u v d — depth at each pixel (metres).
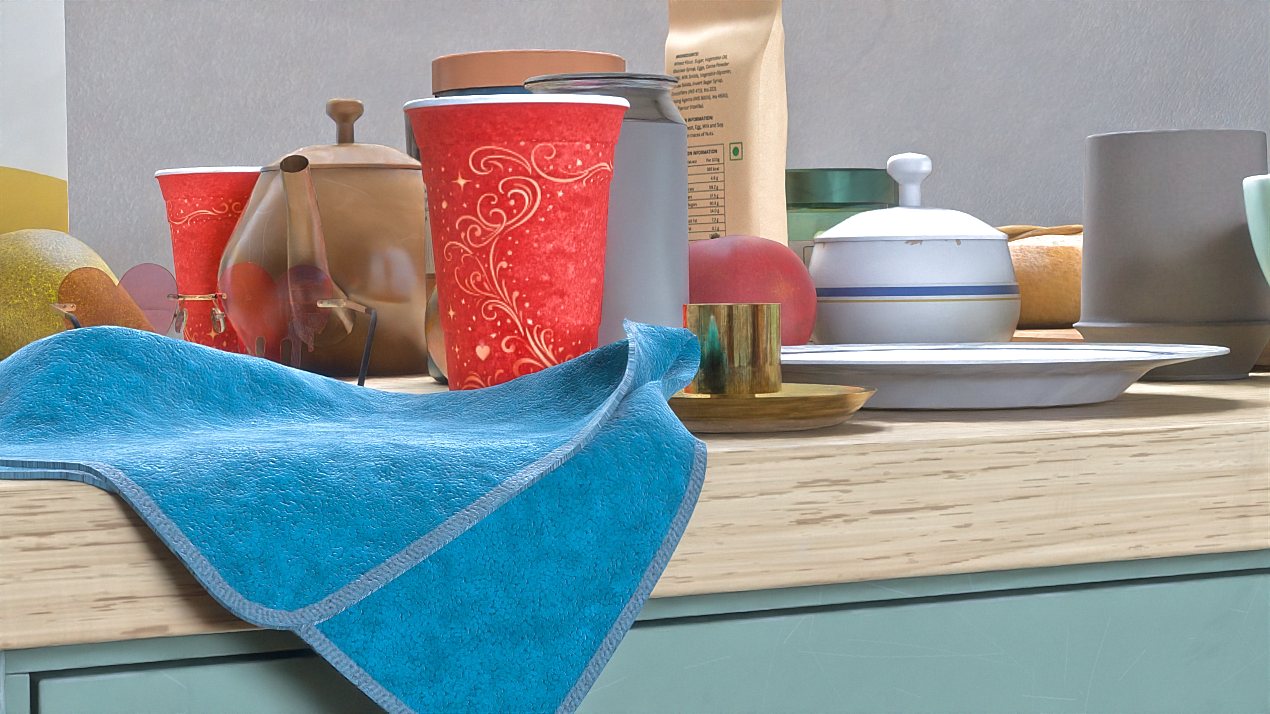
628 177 0.874
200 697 0.616
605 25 1.962
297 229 1.104
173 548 0.553
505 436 0.648
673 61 1.077
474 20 1.910
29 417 0.653
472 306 0.803
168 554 0.573
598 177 0.809
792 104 2.106
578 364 0.709
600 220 0.815
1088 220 1.023
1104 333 1.009
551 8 1.929
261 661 0.624
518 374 0.802
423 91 1.947
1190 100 2.289
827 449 0.655
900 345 0.955
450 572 0.593
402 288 1.159
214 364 0.704
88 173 1.890
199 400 0.692
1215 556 0.767
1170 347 0.890
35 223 1.213
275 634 0.627
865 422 0.747
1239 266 0.994
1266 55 2.278
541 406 0.703
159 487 0.564
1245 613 0.770
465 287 0.804
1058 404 0.805
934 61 2.127
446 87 1.059
